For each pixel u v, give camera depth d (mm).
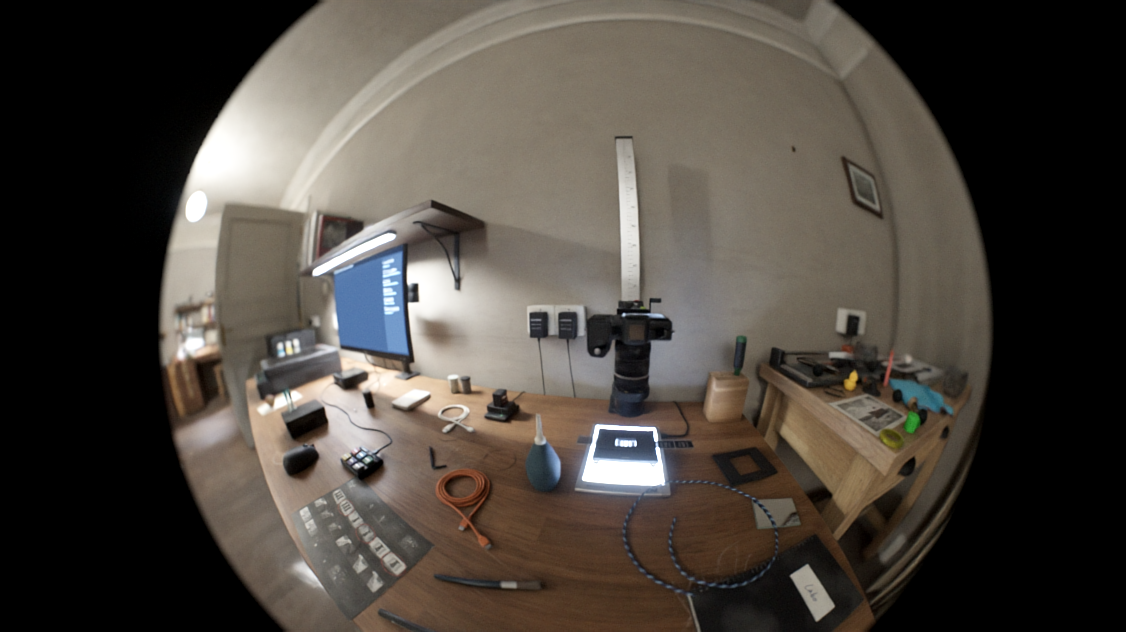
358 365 876
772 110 401
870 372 299
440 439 438
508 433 492
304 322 1222
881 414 160
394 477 291
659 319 339
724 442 411
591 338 357
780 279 538
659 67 466
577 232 648
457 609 107
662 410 588
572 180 622
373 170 784
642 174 578
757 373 599
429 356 839
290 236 964
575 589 156
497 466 378
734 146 489
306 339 888
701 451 397
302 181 1093
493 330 754
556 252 670
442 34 477
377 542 154
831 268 473
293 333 818
